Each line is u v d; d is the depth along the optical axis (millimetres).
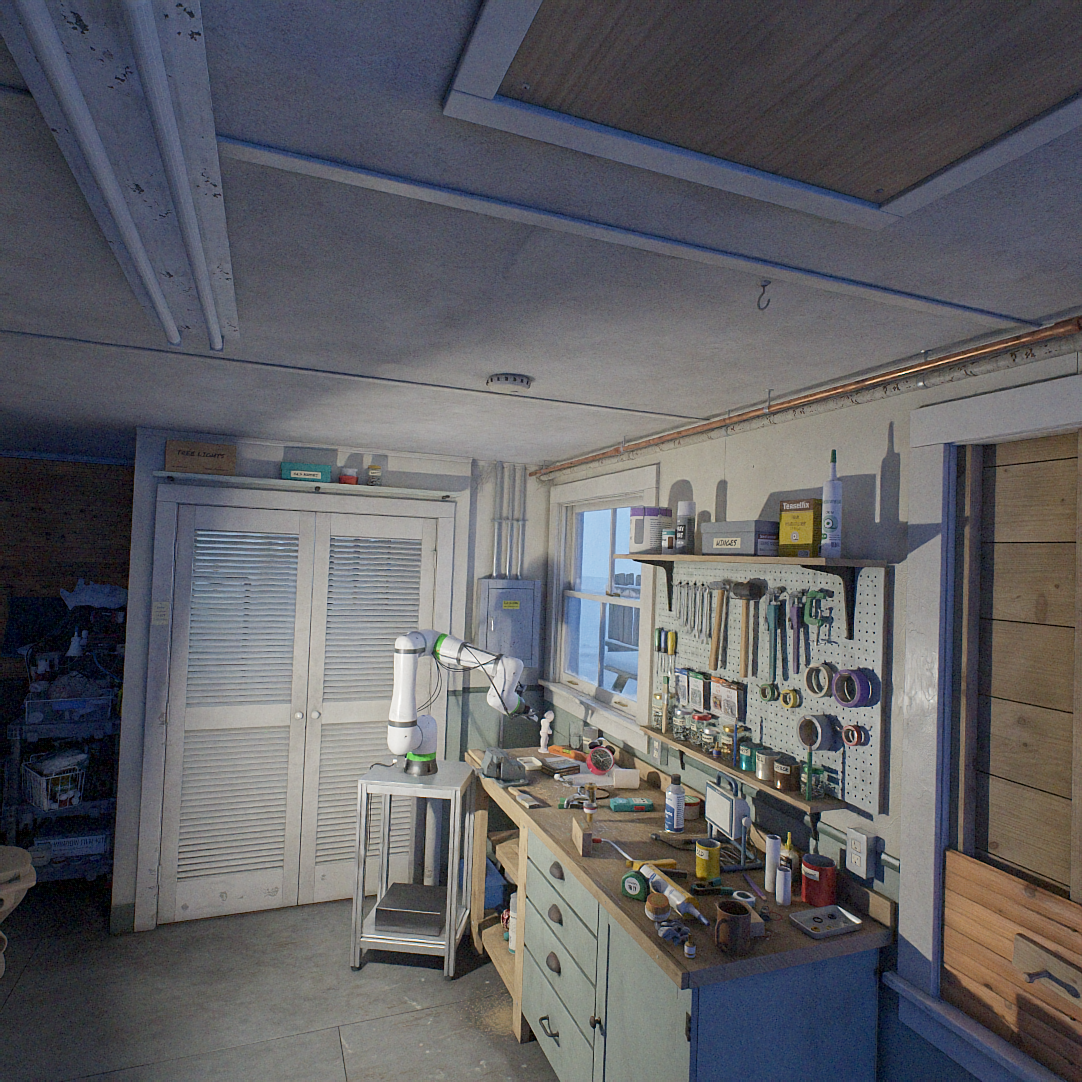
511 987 2772
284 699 3593
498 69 775
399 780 3112
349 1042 2629
